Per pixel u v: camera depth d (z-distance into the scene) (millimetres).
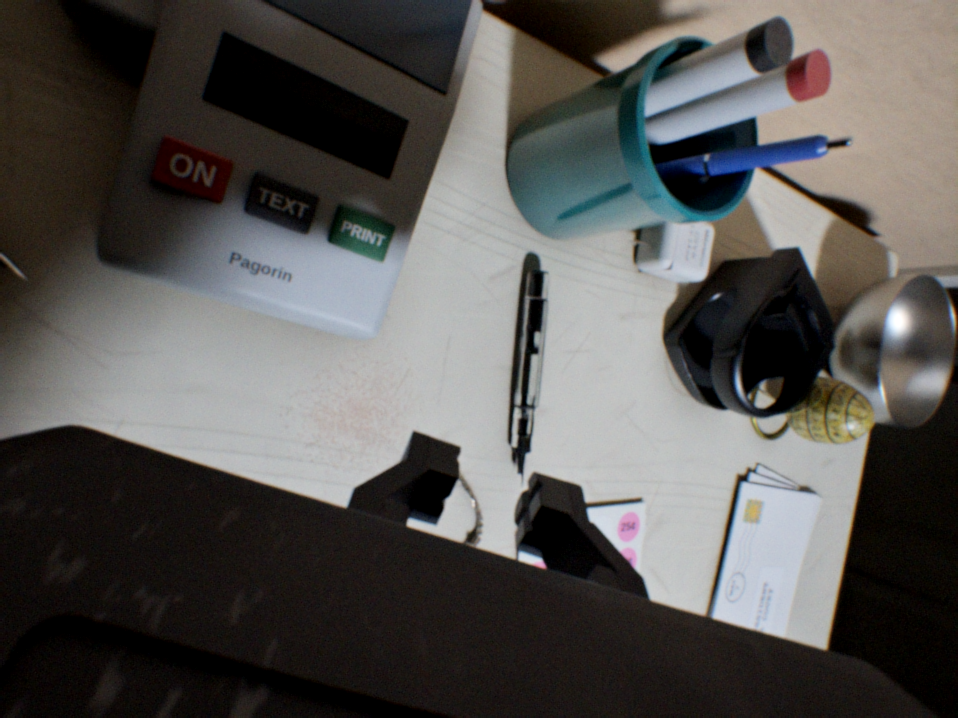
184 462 111
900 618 1365
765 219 430
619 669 106
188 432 251
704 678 111
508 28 311
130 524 94
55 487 95
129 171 196
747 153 257
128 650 80
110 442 108
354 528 111
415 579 106
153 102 193
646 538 397
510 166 311
